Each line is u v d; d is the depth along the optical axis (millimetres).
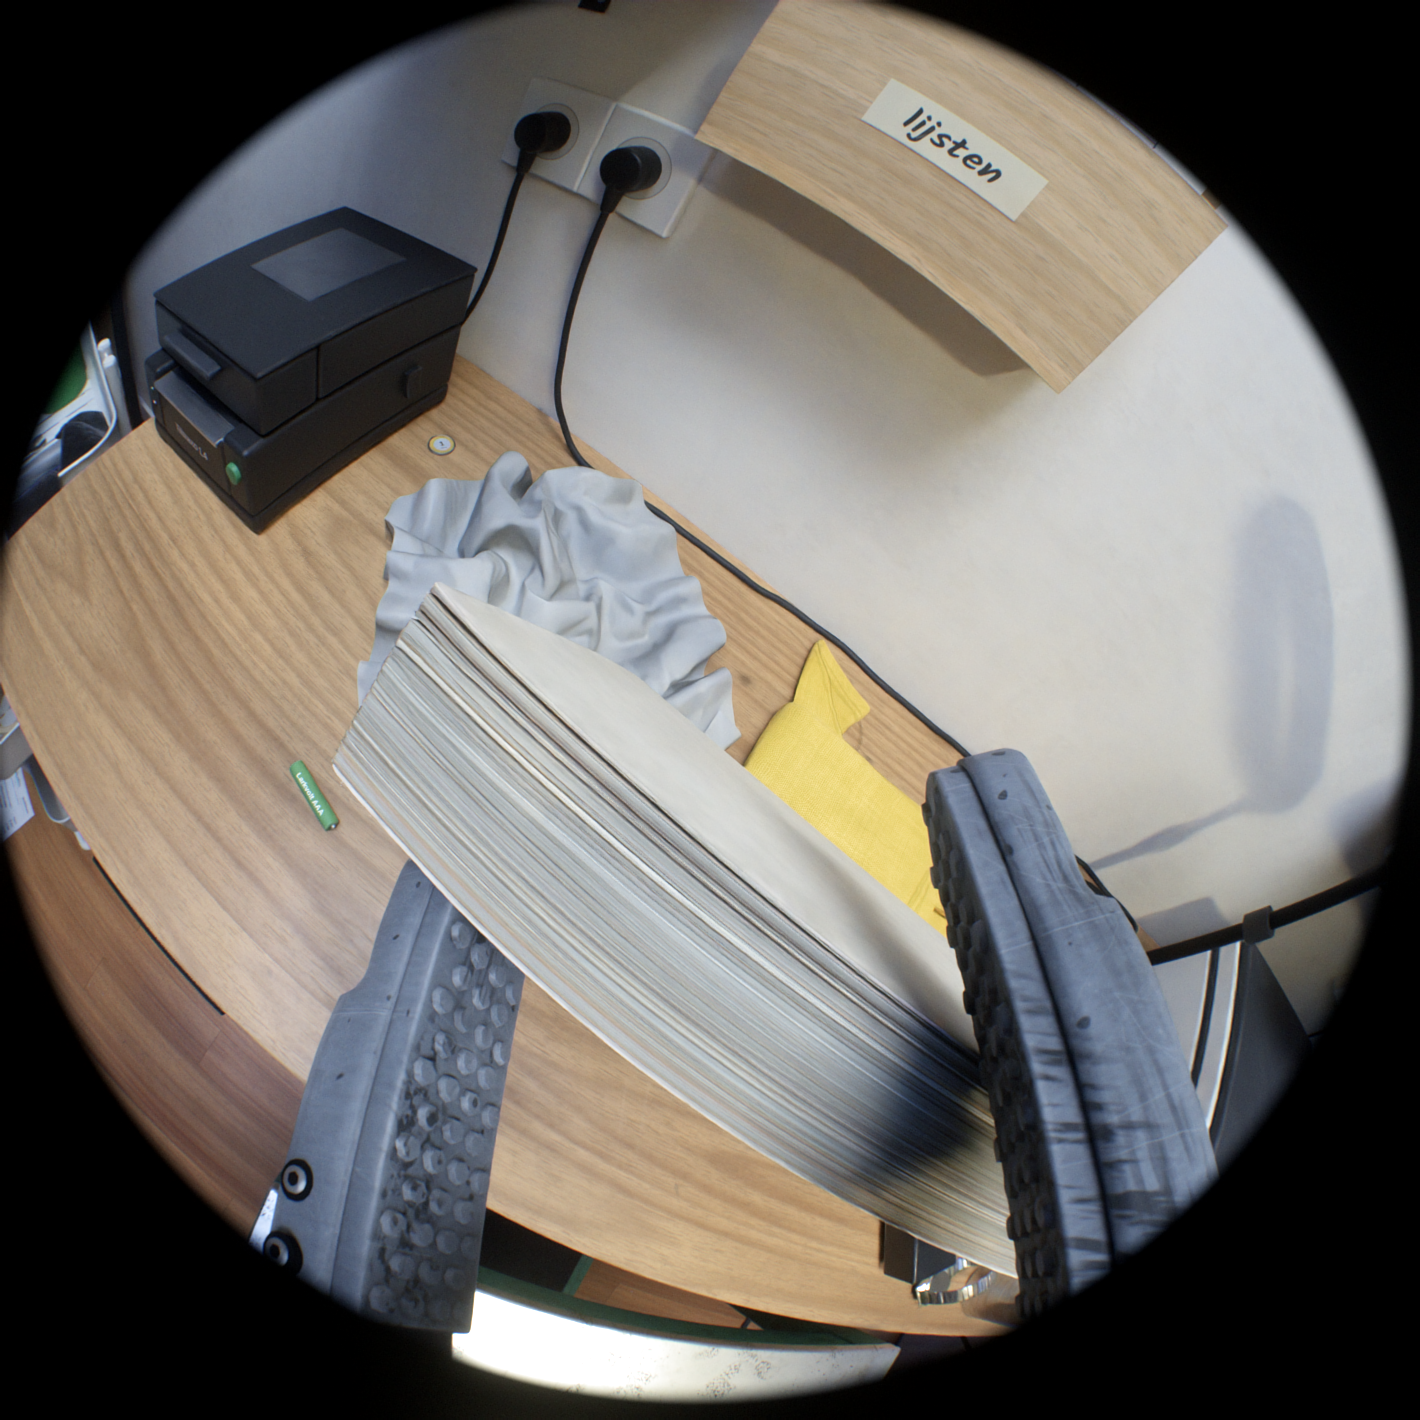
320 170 400
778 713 468
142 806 262
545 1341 194
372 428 412
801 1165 52
